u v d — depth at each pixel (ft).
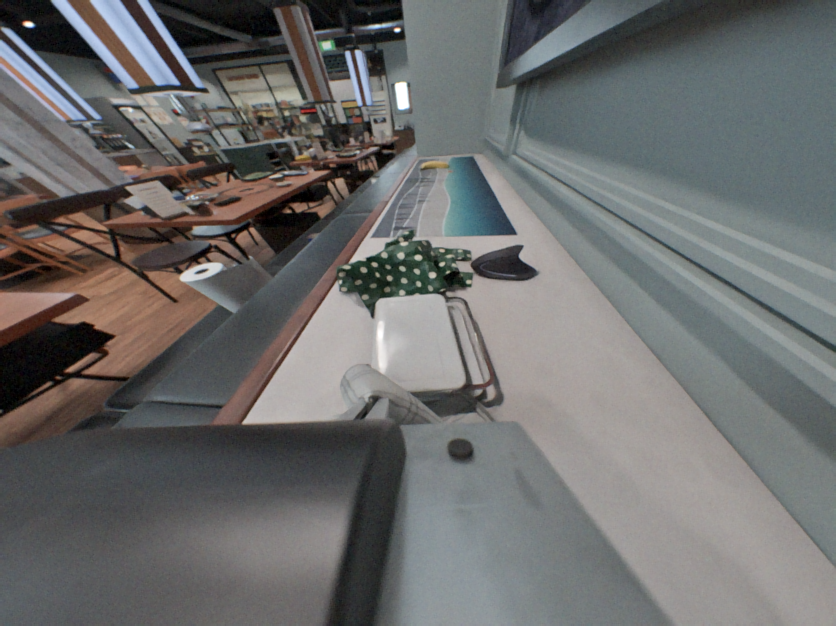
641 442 0.669
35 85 7.343
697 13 0.756
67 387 3.834
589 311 1.100
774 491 0.568
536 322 1.066
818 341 0.485
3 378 2.064
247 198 4.917
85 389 3.780
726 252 0.647
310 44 7.424
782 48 0.562
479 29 3.766
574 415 0.739
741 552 0.499
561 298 1.186
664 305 0.859
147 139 16.192
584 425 0.714
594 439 0.683
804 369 0.465
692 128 0.767
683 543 0.514
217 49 14.566
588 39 0.886
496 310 1.146
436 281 1.072
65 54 13.892
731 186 0.660
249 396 0.855
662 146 0.874
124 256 7.955
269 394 0.865
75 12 3.110
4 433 3.283
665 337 0.854
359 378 0.561
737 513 0.545
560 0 1.223
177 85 3.797
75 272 6.919
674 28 0.832
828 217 0.492
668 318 0.843
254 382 0.901
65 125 6.524
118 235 4.596
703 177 0.733
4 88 5.633
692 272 0.698
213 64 17.900
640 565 0.494
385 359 0.768
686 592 0.463
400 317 0.910
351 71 12.256
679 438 0.671
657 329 0.887
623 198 1.033
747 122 0.626
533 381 0.839
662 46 0.878
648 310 0.927
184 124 20.163
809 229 0.517
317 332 1.106
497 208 2.304
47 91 7.456
